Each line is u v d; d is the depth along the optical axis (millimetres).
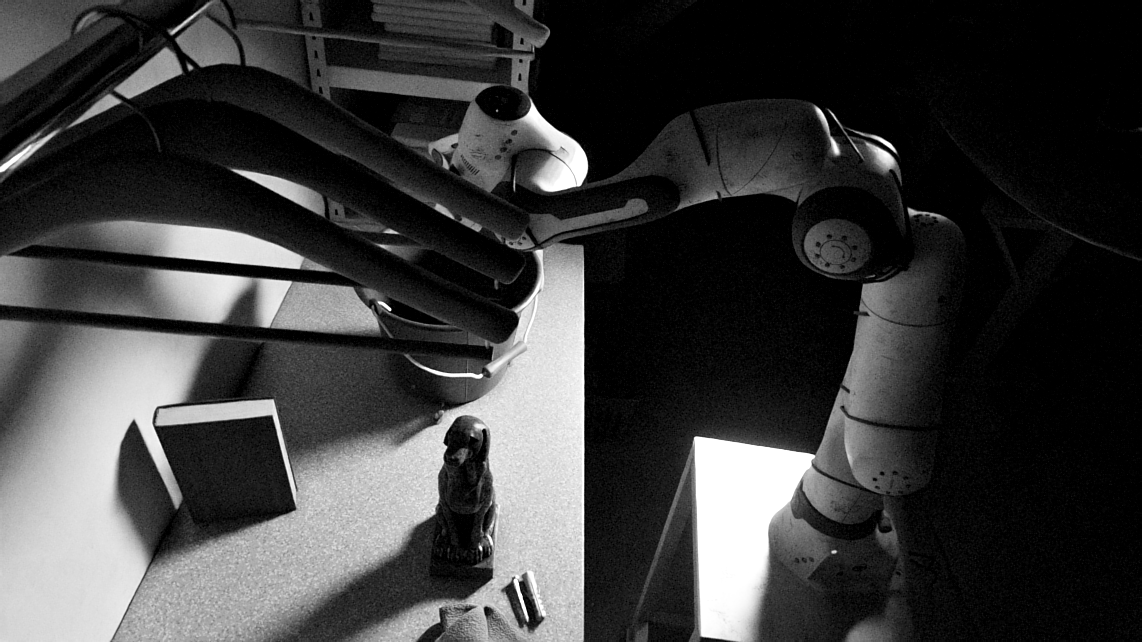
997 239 2378
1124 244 2002
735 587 1115
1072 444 2661
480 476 929
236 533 1055
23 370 720
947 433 2632
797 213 775
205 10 433
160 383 994
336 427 1222
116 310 872
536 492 1167
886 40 5518
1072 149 2535
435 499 1136
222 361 1191
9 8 659
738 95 4805
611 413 2512
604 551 2108
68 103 316
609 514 2207
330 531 1074
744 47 5538
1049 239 2376
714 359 2797
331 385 1292
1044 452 2614
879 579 1144
